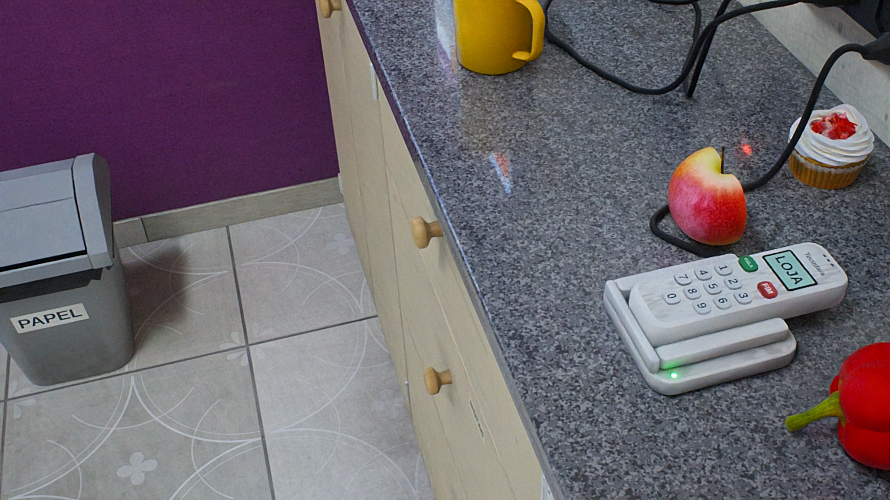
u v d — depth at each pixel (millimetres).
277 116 2034
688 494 597
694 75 875
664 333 649
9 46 1777
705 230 729
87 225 1638
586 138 869
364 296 2001
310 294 2011
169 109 1953
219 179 2098
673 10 1030
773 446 620
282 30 1907
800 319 700
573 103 910
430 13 1044
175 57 1883
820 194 801
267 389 1831
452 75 953
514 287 734
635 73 943
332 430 1755
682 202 731
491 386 870
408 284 1286
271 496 1659
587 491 601
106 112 1919
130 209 2086
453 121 896
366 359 1876
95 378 1867
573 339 694
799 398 648
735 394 652
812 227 771
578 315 711
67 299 1702
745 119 881
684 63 944
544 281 738
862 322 695
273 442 1740
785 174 821
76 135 1934
